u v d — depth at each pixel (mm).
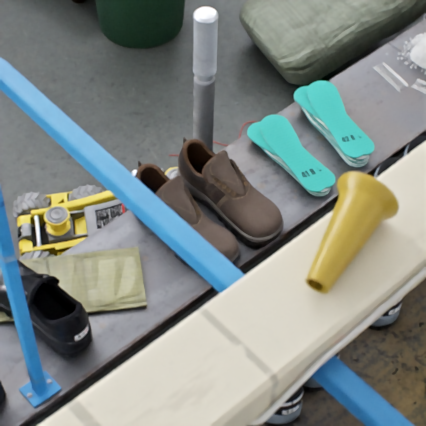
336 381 902
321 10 3528
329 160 2372
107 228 2224
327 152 2388
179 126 3478
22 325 1739
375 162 2371
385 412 881
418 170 988
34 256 2943
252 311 875
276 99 3577
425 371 1999
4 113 3506
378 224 908
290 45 3482
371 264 911
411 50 2642
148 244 2198
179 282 2133
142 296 2094
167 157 3382
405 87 2546
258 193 2206
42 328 1968
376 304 903
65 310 2030
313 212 2251
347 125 2385
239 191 2186
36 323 1977
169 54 3723
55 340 1956
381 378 1988
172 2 3611
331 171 2349
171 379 829
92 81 3620
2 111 3513
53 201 3128
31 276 1989
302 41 3481
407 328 2067
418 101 2513
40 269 2132
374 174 2346
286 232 2213
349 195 905
